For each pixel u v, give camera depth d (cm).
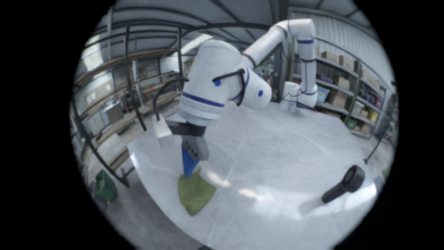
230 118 77.4
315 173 29.7
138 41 142.7
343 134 48.1
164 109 271.6
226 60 15.2
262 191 28.4
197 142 18.7
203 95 15.5
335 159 31.8
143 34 129.4
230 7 113.1
